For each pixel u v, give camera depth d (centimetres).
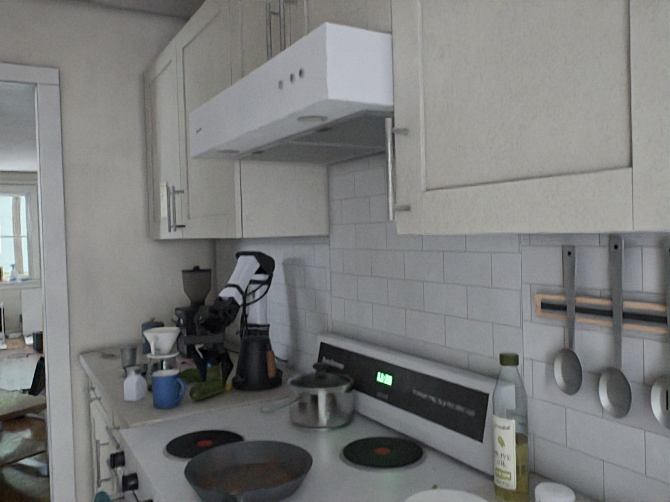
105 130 252.8
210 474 116.6
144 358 232.8
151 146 252.7
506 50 77.7
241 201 166.7
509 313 118.3
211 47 180.9
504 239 118.7
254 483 111.8
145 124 261.5
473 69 83.1
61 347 242.6
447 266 134.1
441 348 137.0
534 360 113.2
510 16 76.9
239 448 123.1
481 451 114.7
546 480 110.8
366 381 152.0
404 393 138.0
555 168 71.6
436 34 89.7
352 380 151.3
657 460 92.5
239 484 111.5
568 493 92.4
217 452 120.6
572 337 102.8
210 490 100.8
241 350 184.3
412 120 94.3
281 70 106.7
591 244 101.4
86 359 234.1
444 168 89.2
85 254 248.8
